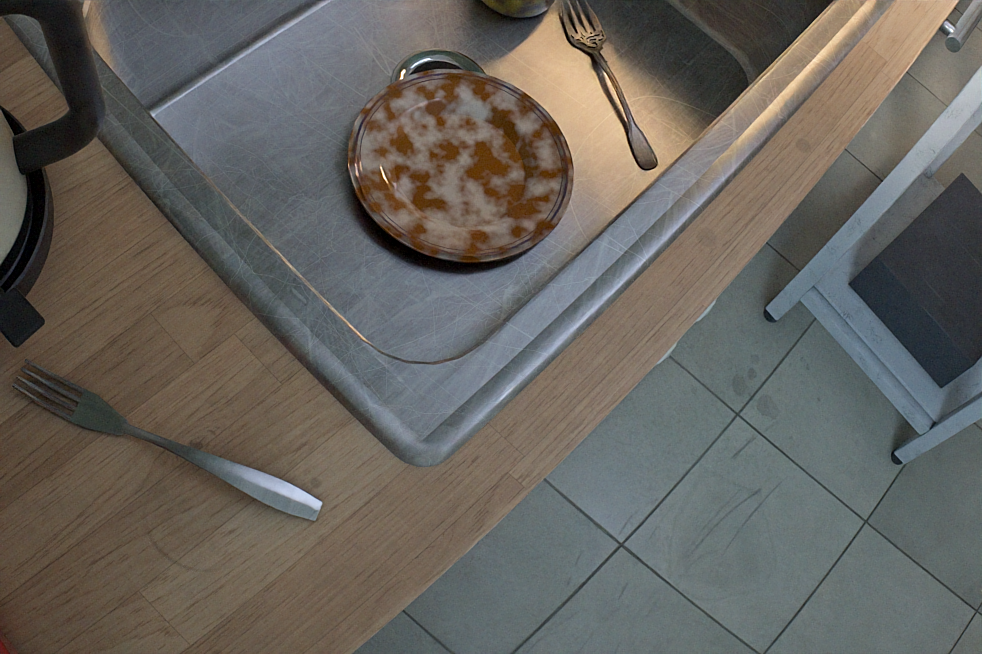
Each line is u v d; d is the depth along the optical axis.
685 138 0.953
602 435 1.510
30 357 0.541
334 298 0.790
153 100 0.852
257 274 0.606
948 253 1.531
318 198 0.841
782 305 1.635
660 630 1.326
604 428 1.518
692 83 0.995
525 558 1.367
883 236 1.652
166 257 0.602
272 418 0.556
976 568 1.446
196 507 0.513
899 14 0.866
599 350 0.624
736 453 1.527
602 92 0.966
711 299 0.661
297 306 0.600
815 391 1.618
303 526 0.520
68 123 0.553
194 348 0.571
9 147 0.541
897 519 1.491
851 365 1.660
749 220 0.704
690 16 1.046
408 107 0.896
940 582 1.424
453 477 0.557
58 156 0.560
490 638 1.281
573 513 1.424
